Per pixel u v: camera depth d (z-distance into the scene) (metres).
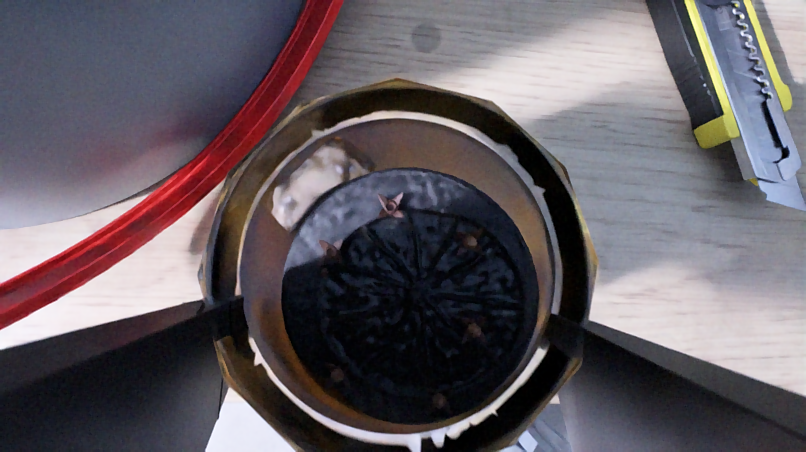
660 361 0.062
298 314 0.094
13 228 0.162
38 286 0.127
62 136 0.112
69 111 0.106
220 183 0.173
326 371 0.094
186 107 0.140
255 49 0.154
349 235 0.093
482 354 0.093
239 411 1.006
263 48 0.159
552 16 0.190
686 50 0.176
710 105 0.174
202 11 0.116
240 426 1.002
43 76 0.092
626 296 0.176
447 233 0.092
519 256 0.091
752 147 0.168
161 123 0.136
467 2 0.188
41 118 0.102
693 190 0.183
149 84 0.118
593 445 0.076
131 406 0.055
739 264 0.180
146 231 0.141
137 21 0.100
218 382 0.083
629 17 0.192
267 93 0.163
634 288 0.177
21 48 0.084
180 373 0.068
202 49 0.126
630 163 0.183
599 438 0.074
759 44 0.175
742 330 0.177
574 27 0.190
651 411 0.060
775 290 0.180
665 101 0.188
